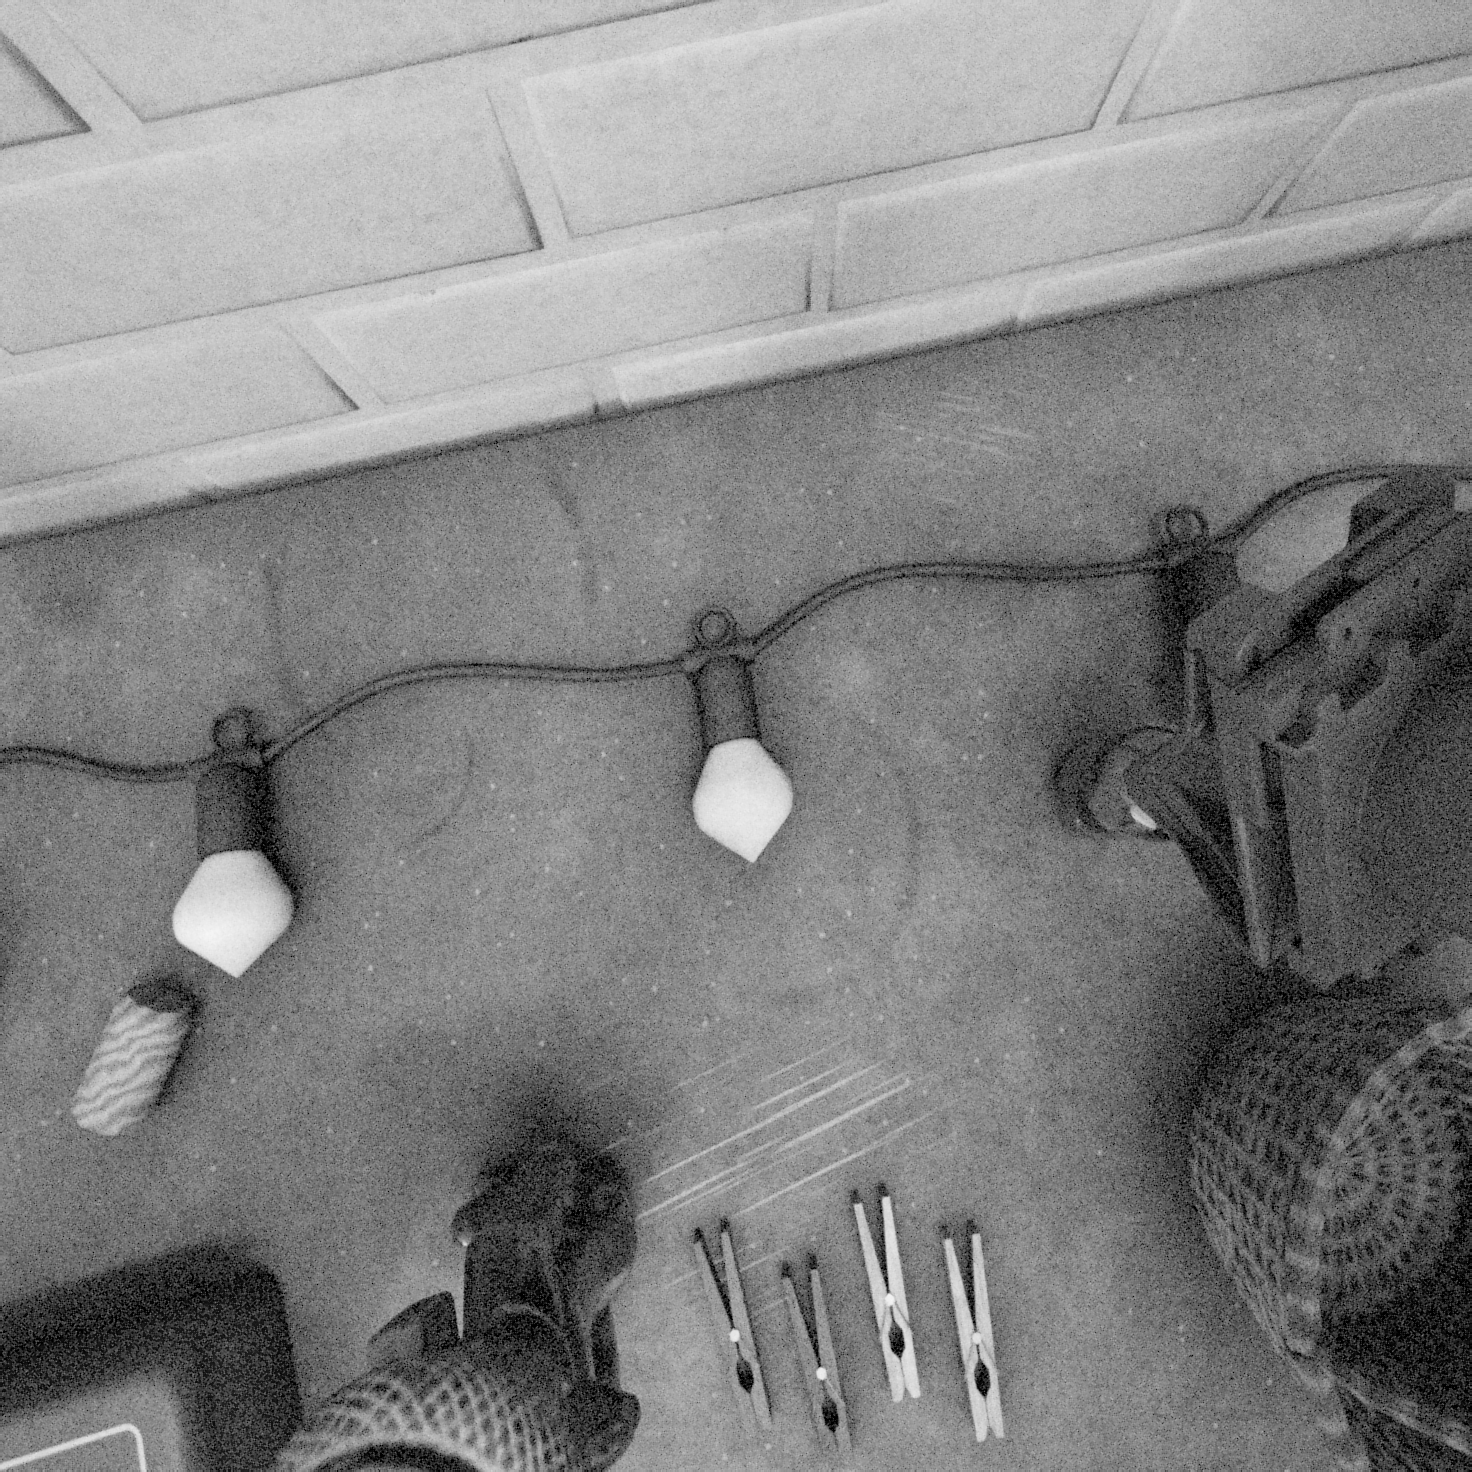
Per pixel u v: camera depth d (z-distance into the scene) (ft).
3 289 0.837
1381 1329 1.134
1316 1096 0.916
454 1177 1.192
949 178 0.984
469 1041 1.209
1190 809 0.839
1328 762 0.587
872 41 0.774
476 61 0.719
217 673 1.259
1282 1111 0.958
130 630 1.265
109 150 0.727
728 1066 1.205
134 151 0.733
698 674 1.190
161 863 1.234
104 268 0.838
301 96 0.717
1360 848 0.627
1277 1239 0.899
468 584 1.269
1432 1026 0.861
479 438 1.317
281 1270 1.182
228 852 1.140
